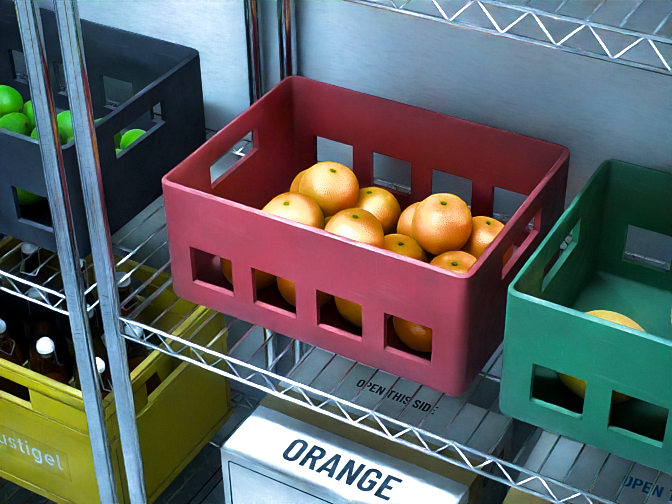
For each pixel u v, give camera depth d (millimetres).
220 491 2274
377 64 1750
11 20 1940
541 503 1696
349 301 1514
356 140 1722
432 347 1433
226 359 1522
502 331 1519
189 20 1880
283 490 1755
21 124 1821
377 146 1709
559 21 1577
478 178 1652
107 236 1519
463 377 1443
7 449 2020
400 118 1665
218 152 1609
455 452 1765
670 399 1302
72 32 1360
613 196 1563
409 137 1674
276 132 1726
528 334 1352
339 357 1930
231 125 1621
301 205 1570
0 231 1729
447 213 1556
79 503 1996
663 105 1565
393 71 1743
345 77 1790
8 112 1887
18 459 2020
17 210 1691
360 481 1725
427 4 1660
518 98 1665
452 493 1705
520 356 1374
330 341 1513
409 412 1831
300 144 1776
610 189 1560
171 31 1909
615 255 1607
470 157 1641
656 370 1292
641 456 1362
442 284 1377
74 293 1595
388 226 1667
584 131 1641
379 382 1883
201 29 1877
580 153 1661
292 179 1805
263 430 1806
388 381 1885
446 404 1843
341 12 1735
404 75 1737
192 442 2086
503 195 1758
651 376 1299
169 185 1513
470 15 1636
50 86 1437
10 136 1614
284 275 1494
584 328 1310
